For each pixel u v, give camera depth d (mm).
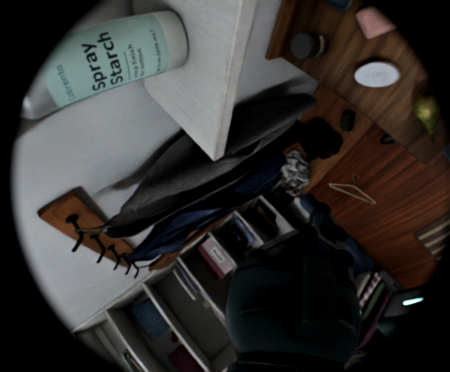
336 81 468
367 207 1508
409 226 1293
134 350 1081
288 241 127
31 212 338
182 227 700
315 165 1154
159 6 192
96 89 160
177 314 1534
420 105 317
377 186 1360
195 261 1793
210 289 1688
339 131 938
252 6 134
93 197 450
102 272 777
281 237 130
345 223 1764
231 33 147
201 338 1468
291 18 447
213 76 190
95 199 460
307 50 412
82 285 725
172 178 453
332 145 971
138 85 336
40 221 371
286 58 534
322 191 1790
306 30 452
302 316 69
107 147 383
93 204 466
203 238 1623
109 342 1297
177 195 494
